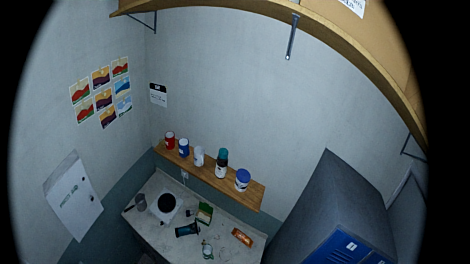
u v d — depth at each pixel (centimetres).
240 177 94.8
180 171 143.7
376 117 43.9
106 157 94.3
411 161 31.9
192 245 120.8
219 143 106.2
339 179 54.4
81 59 48.2
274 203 109.0
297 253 65.9
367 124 49.3
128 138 112.2
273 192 104.6
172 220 128.9
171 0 44.7
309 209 70.9
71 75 45.8
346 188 51.5
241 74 75.3
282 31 53.6
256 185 104.5
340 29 22.0
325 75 53.3
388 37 11.7
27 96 20.0
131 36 75.2
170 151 112.9
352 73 44.0
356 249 39.2
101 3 41.2
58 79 38.0
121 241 134.7
